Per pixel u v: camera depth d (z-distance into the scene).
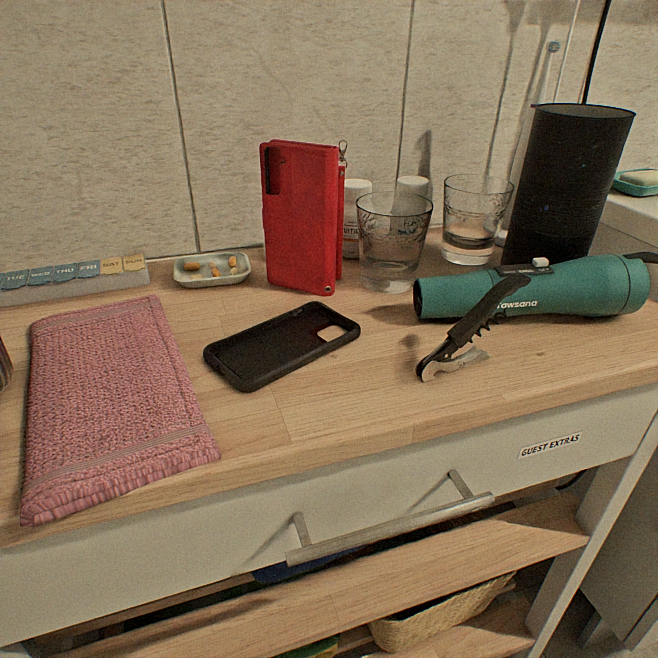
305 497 0.423
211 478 0.356
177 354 0.451
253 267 0.640
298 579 0.625
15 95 0.516
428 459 0.452
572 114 0.569
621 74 0.739
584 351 0.485
